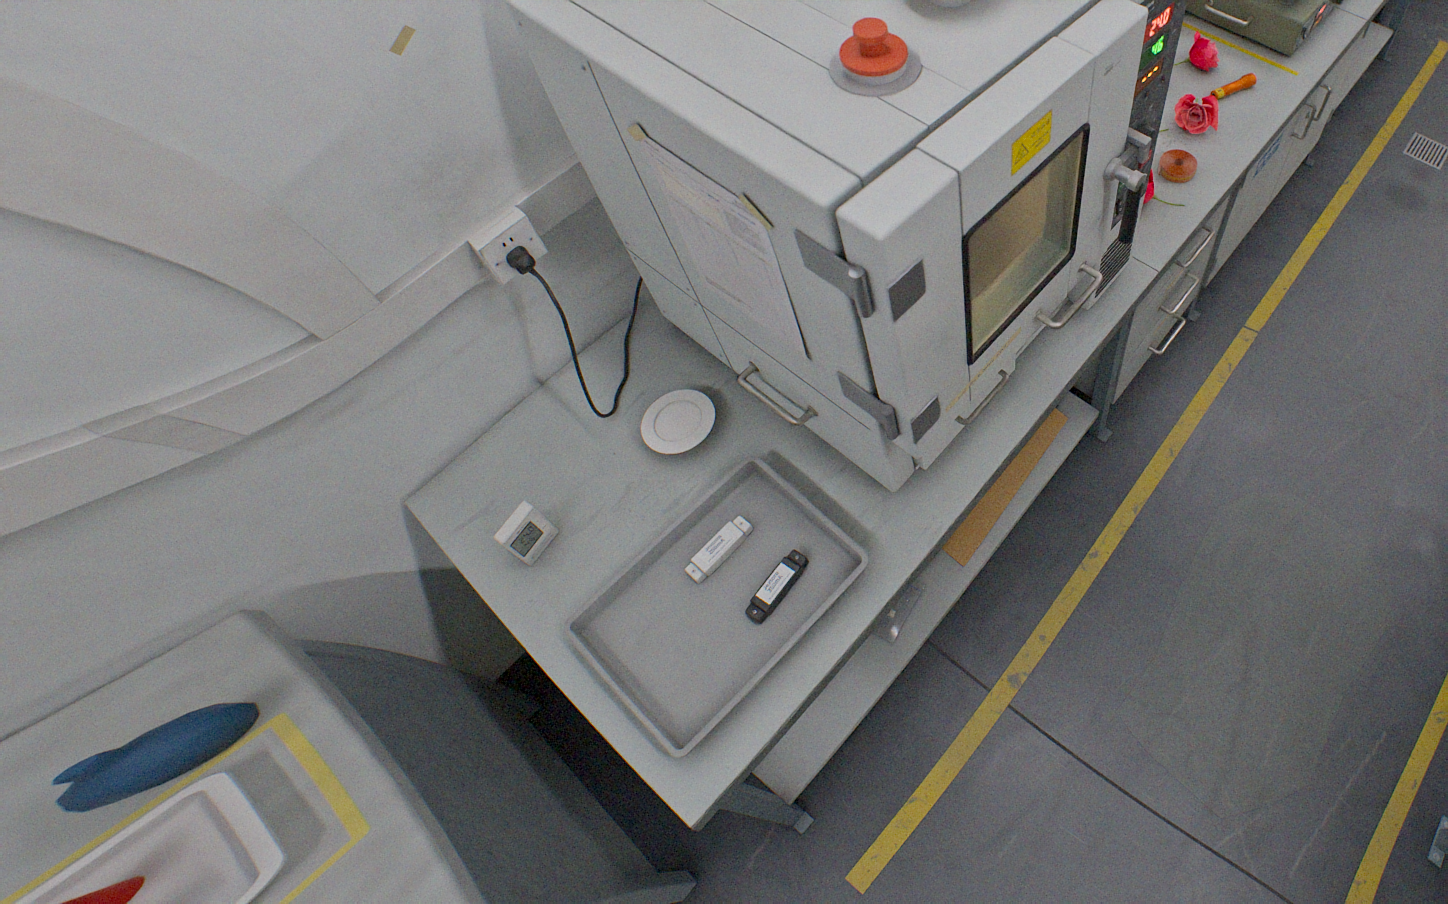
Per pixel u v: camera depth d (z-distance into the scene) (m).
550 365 1.393
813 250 0.809
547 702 1.713
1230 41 2.123
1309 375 2.416
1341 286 2.643
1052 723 1.787
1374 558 2.070
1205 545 2.068
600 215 1.334
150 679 1.078
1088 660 1.878
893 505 1.274
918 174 0.771
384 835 0.965
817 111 0.819
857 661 1.711
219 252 0.868
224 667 1.076
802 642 1.138
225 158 0.851
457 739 1.235
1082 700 1.822
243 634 1.096
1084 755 1.747
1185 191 1.759
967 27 0.926
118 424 0.915
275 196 0.892
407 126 0.974
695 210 0.953
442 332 1.164
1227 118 1.924
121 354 0.896
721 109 0.812
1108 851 1.620
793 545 1.221
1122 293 1.569
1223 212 2.111
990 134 0.813
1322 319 2.552
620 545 1.204
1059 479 2.158
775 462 1.308
